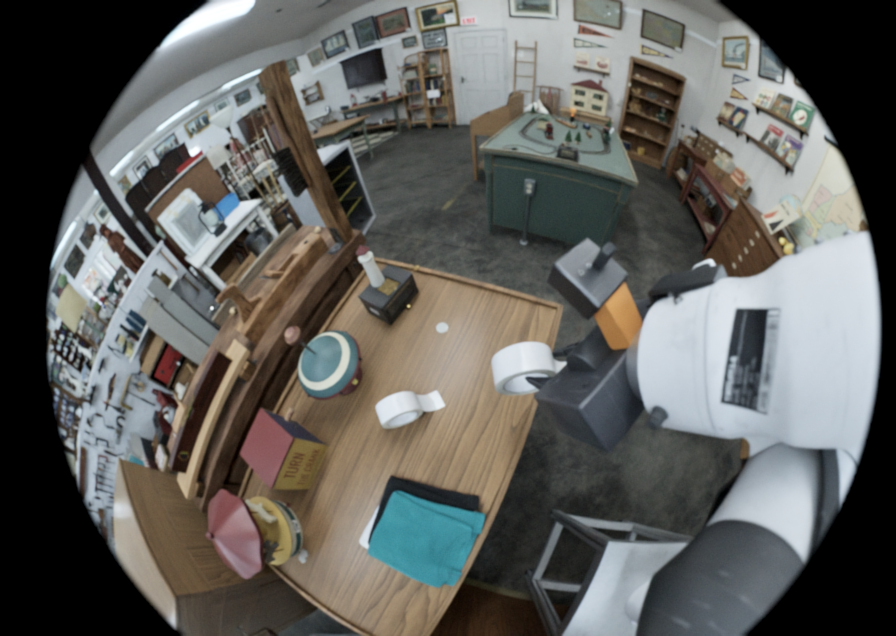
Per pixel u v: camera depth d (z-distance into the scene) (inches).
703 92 53.07
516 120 69.13
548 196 57.62
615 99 94.80
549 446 44.57
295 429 17.76
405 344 24.68
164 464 32.81
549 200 58.52
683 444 39.25
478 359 23.27
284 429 15.54
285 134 15.16
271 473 13.51
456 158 113.73
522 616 21.63
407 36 91.94
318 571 13.00
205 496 13.06
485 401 21.20
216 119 39.09
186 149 66.09
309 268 27.43
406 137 147.96
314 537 14.95
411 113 157.00
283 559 11.67
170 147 79.40
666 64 53.64
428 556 13.83
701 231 76.99
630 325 5.83
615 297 5.74
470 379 22.34
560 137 57.58
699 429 3.27
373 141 154.77
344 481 18.02
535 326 24.55
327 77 128.46
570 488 39.62
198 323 53.47
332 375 18.43
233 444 17.90
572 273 5.86
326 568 13.30
